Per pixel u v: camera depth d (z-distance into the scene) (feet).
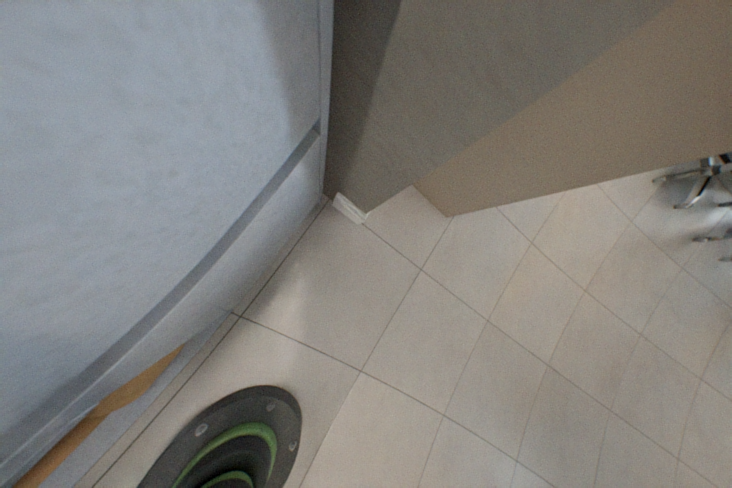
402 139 0.751
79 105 0.216
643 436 4.469
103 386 0.666
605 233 4.019
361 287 2.422
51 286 0.312
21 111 0.201
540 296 3.604
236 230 0.683
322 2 0.399
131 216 0.314
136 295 0.451
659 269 4.519
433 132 0.647
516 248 3.349
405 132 0.714
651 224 4.355
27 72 0.193
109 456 1.802
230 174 0.426
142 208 0.318
